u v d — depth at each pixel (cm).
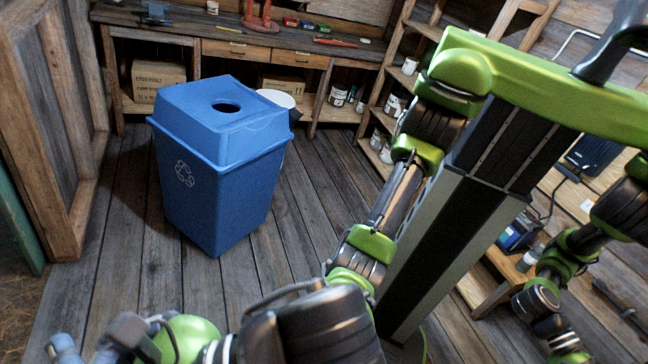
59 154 160.6
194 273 167.5
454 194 92.4
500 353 176.2
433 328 177.9
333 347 21.6
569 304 172.8
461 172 88.1
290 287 25.6
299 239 203.7
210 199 148.2
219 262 179.8
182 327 25.6
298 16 279.3
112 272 157.1
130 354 27.5
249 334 23.0
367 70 331.8
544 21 177.6
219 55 222.5
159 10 188.0
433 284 112.8
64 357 27.0
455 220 96.6
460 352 170.6
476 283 205.2
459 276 106.9
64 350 27.7
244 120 141.6
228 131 128.4
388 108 275.4
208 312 153.7
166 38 205.4
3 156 117.0
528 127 76.6
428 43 264.3
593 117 58.0
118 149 226.3
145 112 233.2
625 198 60.5
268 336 23.3
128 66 268.9
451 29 68.2
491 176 86.0
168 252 173.2
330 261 59.0
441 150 65.8
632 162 60.8
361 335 22.5
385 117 275.7
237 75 306.1
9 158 114.8
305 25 273.4
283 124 157.7
